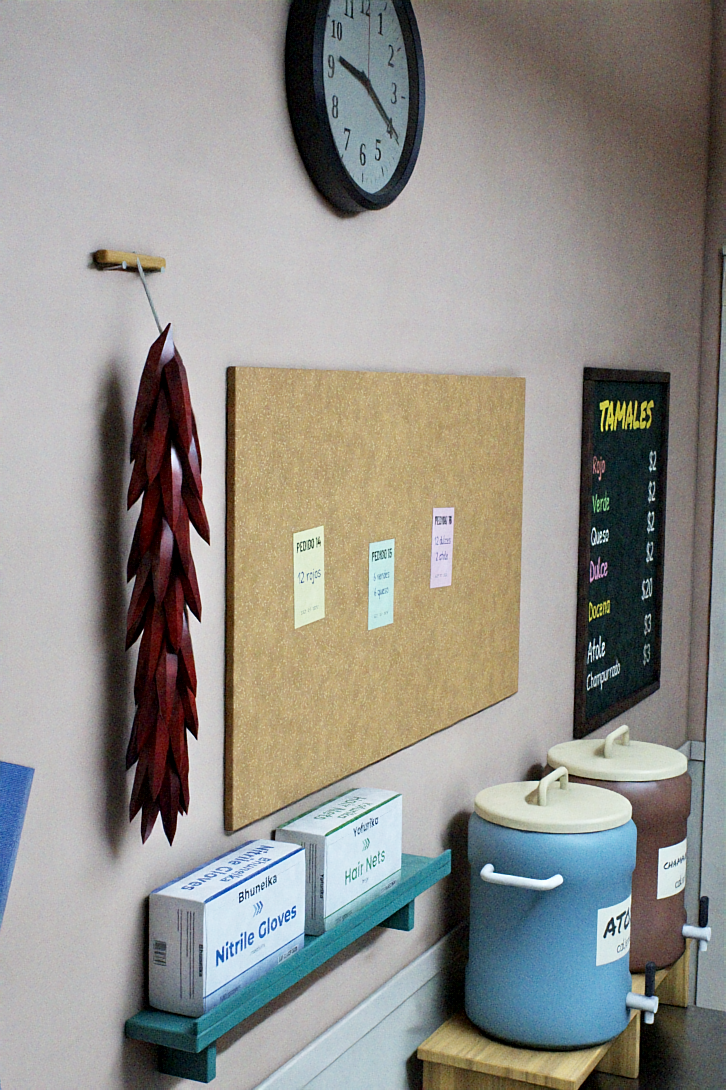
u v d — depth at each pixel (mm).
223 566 1657
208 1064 1567
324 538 1842
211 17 1576
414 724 2117
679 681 3501
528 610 2550
